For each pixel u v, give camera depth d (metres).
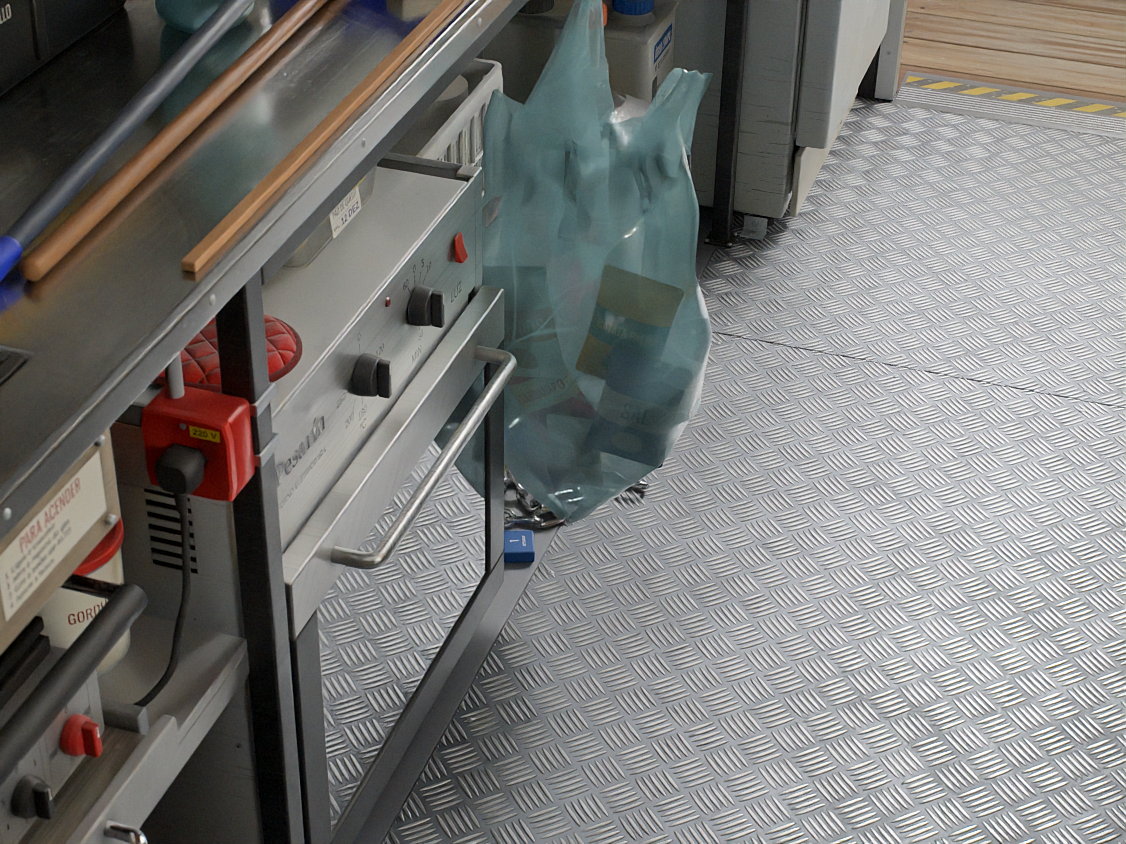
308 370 1.801
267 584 1.708
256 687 1.780
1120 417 2.948
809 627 2.529
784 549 2.664
